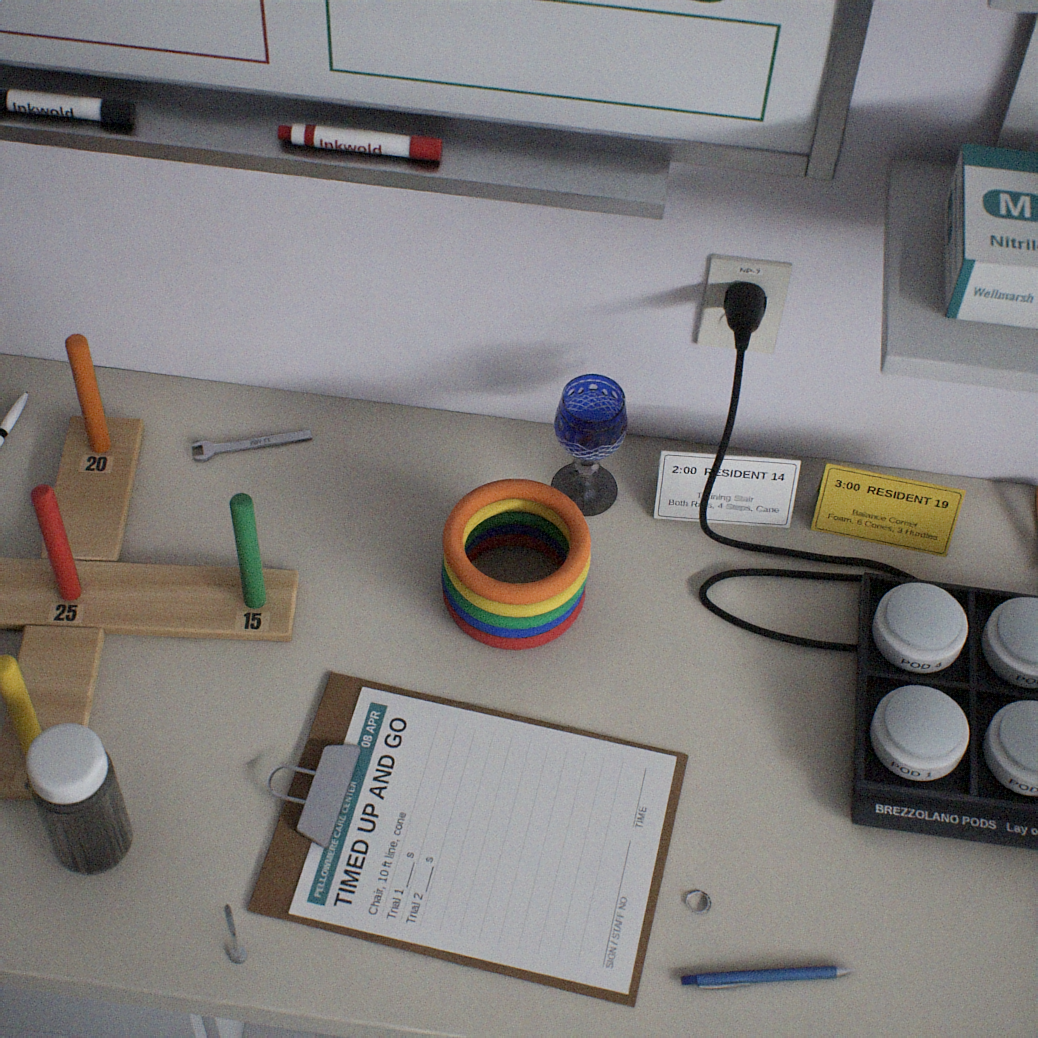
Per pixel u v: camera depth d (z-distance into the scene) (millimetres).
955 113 1438
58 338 1814
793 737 1616
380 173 1466
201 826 1552
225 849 1540
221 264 1695
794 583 1710
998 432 1731
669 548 1729
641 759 1594
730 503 1732
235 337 1775
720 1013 1470
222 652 1650
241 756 1591
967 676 1627
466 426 1806
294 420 1805
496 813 1561
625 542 1731
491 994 1474
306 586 1693
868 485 1703
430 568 1708
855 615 1691
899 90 1428
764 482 1716
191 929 1499
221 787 1573
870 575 1677
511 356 1741
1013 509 1766
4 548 1709
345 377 1800
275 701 1623
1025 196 1355
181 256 1694
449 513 1745
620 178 1482
